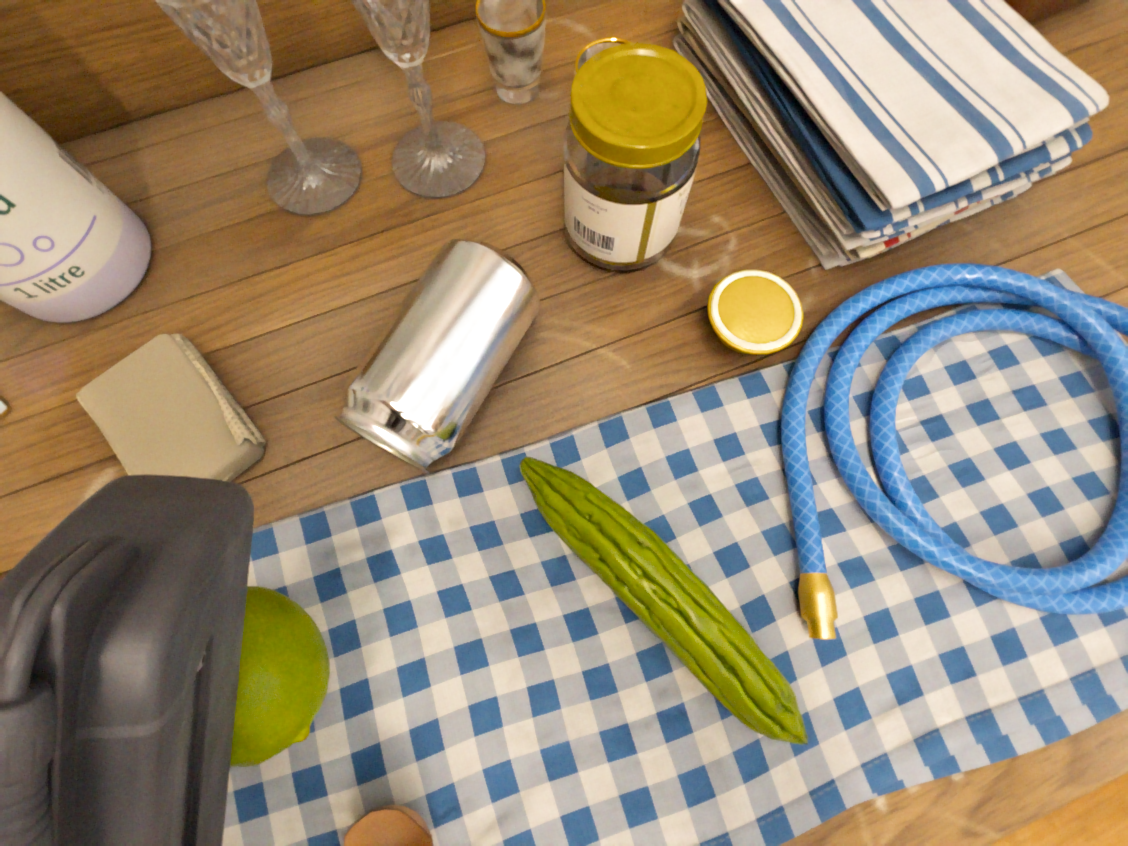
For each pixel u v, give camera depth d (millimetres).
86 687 104
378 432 273
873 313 343
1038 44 332
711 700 286
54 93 372
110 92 384
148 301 363
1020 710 282
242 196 387
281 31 391
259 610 224
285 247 374
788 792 272
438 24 428
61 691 98
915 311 345
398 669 292
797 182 363
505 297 296
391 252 372
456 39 430
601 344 350
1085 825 1032
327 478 326
